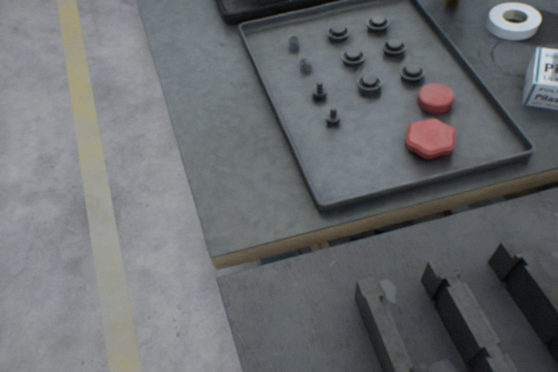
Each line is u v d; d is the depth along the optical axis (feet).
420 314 1.420
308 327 1.423
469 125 1.758
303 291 1.483
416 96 1.848
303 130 1.800
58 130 5.655
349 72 1.939
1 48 6.499
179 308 4.414
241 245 1.580
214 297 4.445
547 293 1.262
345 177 1.678
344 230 1.640
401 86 1.880
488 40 1.991
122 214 4.987
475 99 1.820
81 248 4.812
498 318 1.398
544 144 1.703
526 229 1.538
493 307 1.416
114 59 6.228
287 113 1.849
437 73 1.902
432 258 1.509
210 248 1.582
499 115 1.761
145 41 6.368
